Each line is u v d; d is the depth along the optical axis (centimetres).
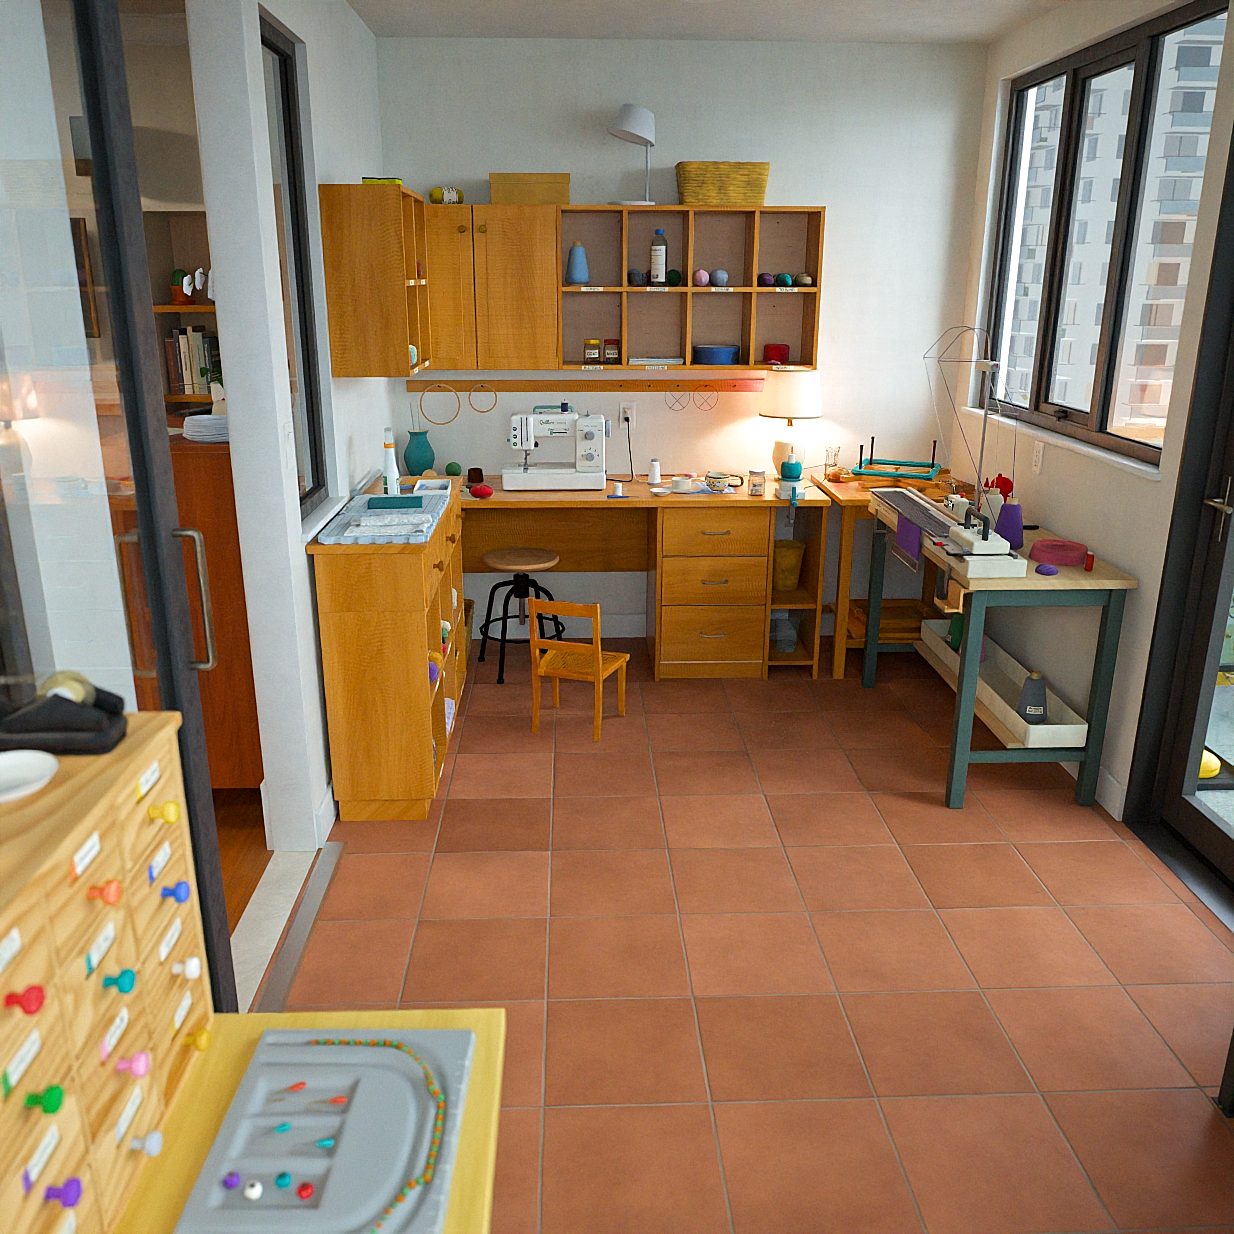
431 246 414.1
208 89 248.8
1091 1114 212.9
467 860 305.3
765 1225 187.9
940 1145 205.4
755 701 419.4
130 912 101.2
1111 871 300.2
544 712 408.4
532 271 418.3
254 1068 114.9
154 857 107.0
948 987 251.2
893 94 429.0
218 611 304.4
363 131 389.5
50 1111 80.6
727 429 467.1
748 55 422.7
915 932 272.3
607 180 434.7
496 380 455.3
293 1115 108.5
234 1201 99.2
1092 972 256.6
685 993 249.0
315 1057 116.8
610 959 261.3
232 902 284.5
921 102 430.2
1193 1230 186.7
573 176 433.8
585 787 348.9
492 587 449.2
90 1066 92.2
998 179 426.1
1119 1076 223.0
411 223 347.2
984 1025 238.4
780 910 281.7
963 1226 187.7
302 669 295.6
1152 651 309.7
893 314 455.0
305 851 309.2
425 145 428.1
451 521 371.8
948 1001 246.3
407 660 311.0
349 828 322.6
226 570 300.9
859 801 340.1
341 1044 118.9
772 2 361.3
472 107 424.6
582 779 354.4
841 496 423.4
